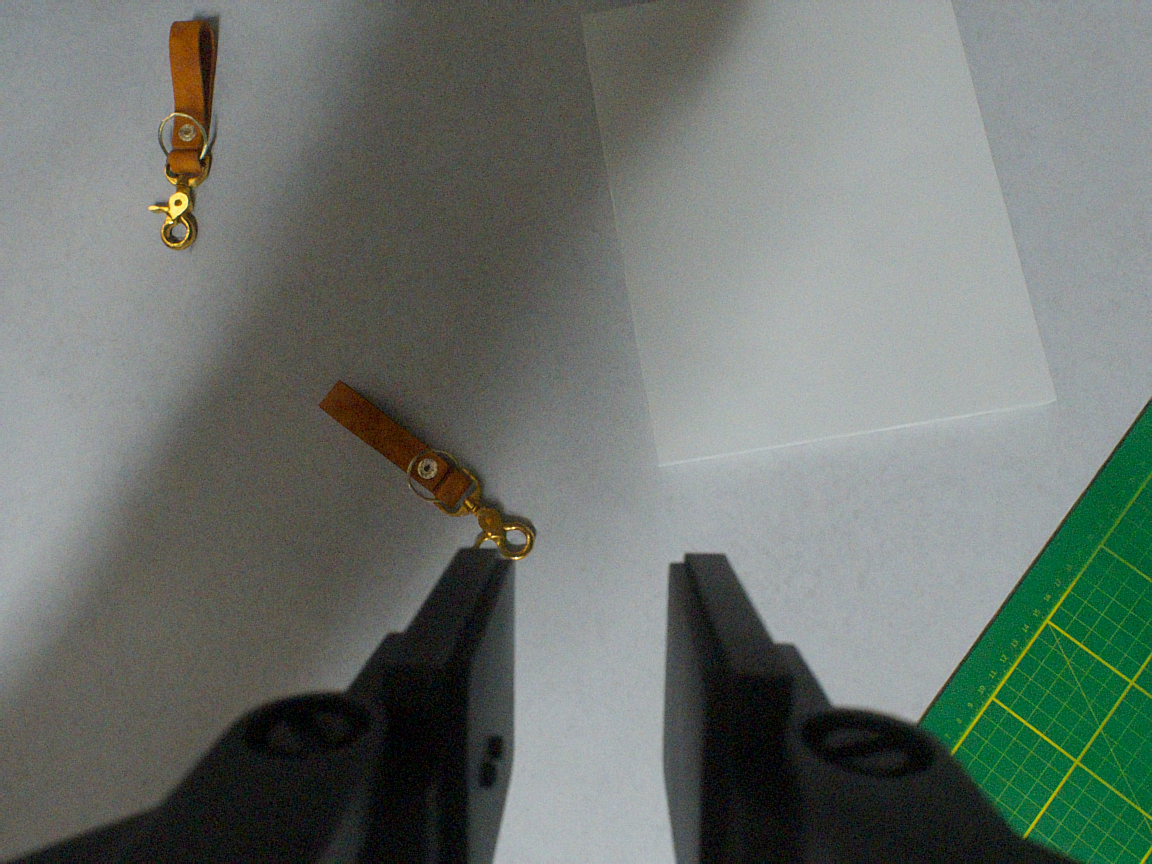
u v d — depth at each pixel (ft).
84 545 1.510
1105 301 1.446
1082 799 1.306
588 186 1.555
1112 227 1.467
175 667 1.460
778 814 0.194
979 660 1.353
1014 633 1.356
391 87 1.621
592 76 1.549
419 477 1.457
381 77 1.627
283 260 1.576
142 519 1.510
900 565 1.397
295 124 1.623
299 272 1.570
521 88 1.600
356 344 1.536
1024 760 1.322
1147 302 1.440
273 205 1.597
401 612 1.446
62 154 1.651
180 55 1.594
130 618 1.481
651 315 1.462
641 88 1.537
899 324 1.426
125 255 1.603
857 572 1.400
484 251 1.549
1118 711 1.324
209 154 1.626
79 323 1.586
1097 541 1.370
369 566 1.464
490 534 1.436
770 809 0.196
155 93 1.659
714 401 1.427
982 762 1.327
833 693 1.370
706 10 1.554
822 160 1.487
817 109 1.504
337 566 1.469
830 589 1.399
